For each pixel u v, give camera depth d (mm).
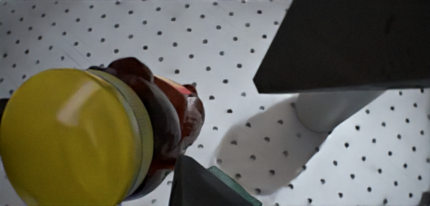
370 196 381
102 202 87
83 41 441
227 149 397
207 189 95
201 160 393
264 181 386
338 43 57
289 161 394
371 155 397
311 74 66
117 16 454
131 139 87
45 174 87
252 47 442
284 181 386
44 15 461
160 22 452
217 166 391
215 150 397
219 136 402
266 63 80
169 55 435
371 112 416
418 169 392
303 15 64
